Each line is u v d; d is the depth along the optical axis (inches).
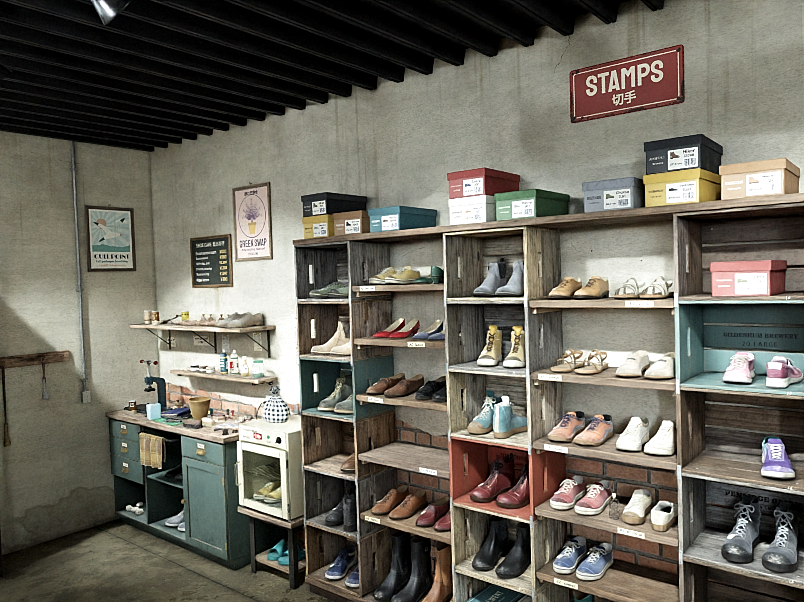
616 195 98.82
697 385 92.53
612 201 99.22
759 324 99.87
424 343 123.59
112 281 198.51
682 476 94.67
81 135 181.91
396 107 143.11
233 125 180.04
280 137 167.88
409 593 133.79
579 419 113.06
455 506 121.43
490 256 129.69
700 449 102.15
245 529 163.28
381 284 133.44
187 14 108.66
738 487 101.43
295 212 165.60
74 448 189.53
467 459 124.74
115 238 198.95
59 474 186.24
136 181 204.63
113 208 198.08
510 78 124.99
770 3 96.93
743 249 99.41
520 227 109.34
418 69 133.70
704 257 102.99
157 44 115.18
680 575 95.16
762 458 95.96
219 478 159.65
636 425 104.53
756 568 89.64
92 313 193.74
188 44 118.02
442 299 137.66
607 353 115.36
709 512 104.32
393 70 138.46
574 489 112.36
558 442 108.79
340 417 138.74
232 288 183.82
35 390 181.31
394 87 143.20
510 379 126.36
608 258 114.43
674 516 101.49
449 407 120.15
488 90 128.19
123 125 173.89
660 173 94.39
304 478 146.84
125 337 201.67
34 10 104.81
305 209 142.60
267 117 170.76
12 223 176.90
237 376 176.06
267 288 174.05
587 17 114.79
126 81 135.37
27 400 179.70
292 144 165.11
